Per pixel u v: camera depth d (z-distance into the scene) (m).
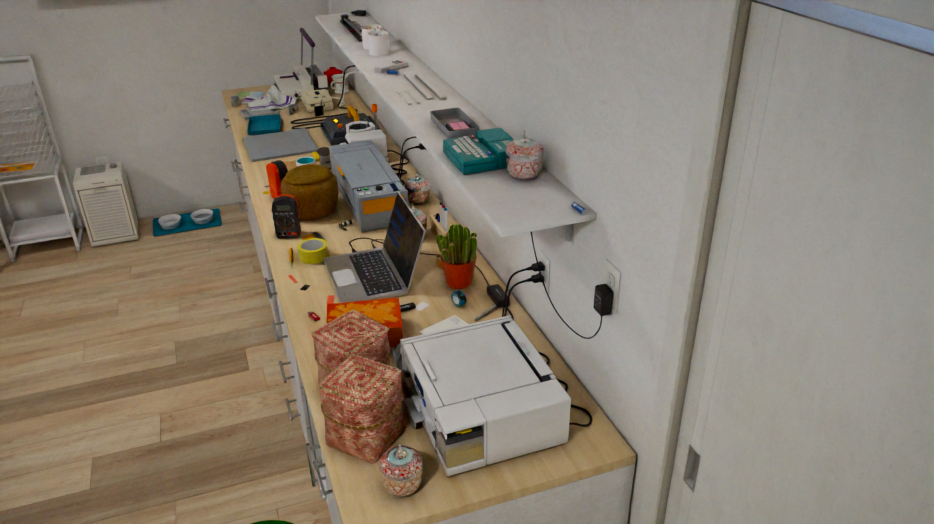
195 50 4.656
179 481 3.030
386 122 3.823
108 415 3.372
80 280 4.363
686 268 1.515
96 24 4.407
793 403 1.335
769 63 1.236
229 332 3.901
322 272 2.648
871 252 1.111
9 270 4.472
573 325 2.115
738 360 1.463
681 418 1.703
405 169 3.405
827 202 1.173
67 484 3.025
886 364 1.123
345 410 1.793
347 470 1.847
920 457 1.096
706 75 1.343
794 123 1.208
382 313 2.286
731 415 1.519
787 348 1.323
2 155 4.273
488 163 2.072
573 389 2.093
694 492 1.709
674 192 1.525
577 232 1.981
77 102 4.569
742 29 1.271
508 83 2.233
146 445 3.207
